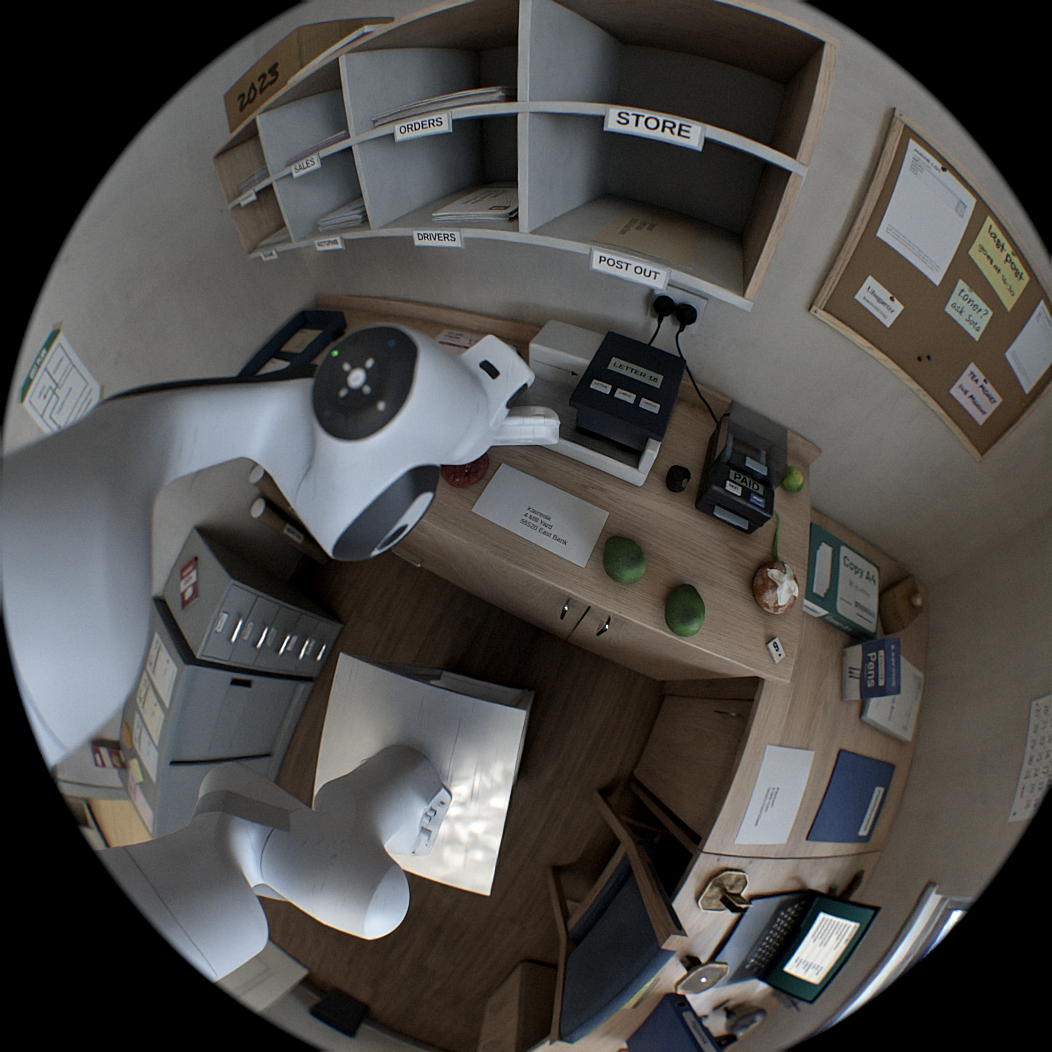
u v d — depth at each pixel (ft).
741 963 0.784
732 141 0.429
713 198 1.112
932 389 1.108
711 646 1.613
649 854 2.017
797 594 1.589
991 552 1.314
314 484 0.612
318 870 0.438
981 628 1.239
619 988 0.631
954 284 0.556
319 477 0.597
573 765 3.655
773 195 0.599
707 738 2.397
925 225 0.469
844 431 1.845
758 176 0.885
